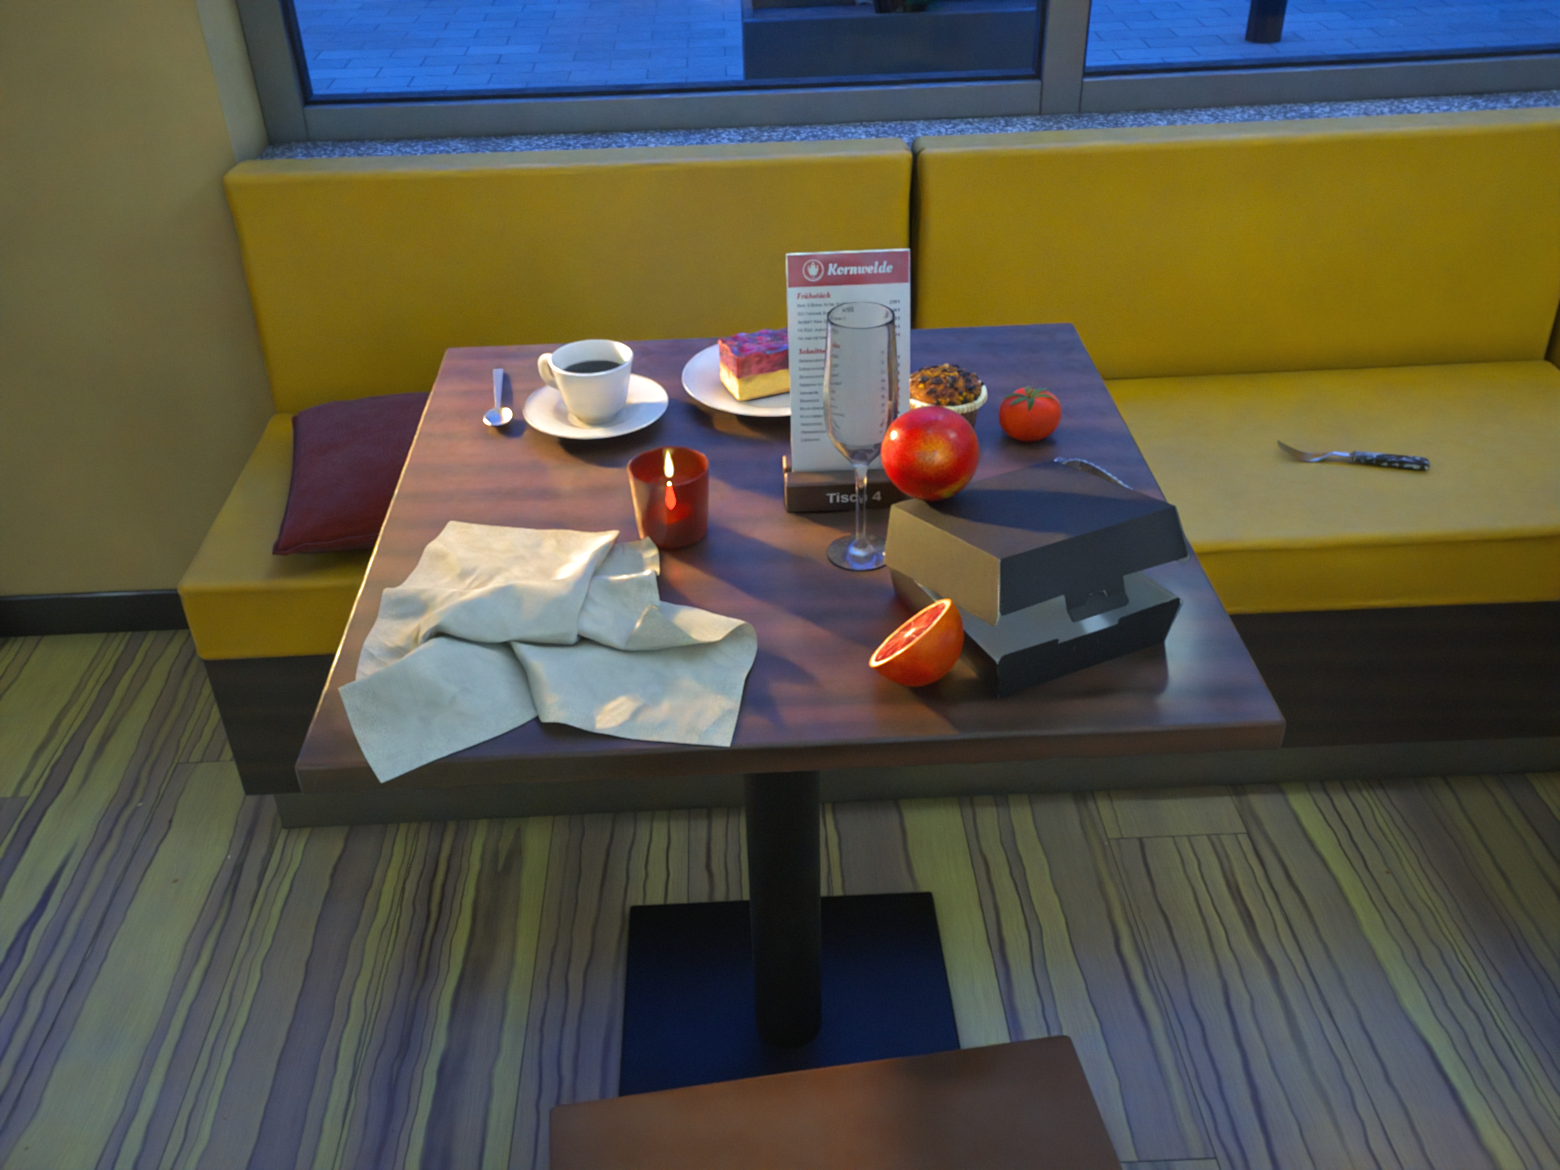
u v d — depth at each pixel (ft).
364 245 6.448
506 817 6.597
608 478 4.305
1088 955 5.833
